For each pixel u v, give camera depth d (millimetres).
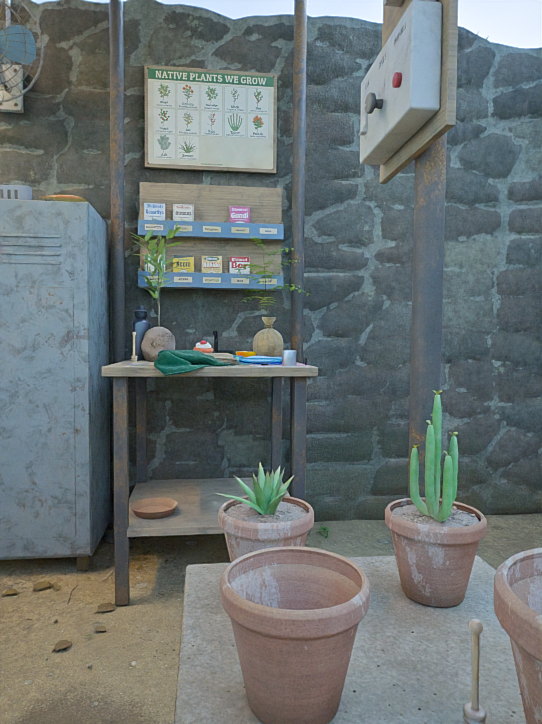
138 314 2036
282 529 698
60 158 2187
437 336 923
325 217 2339
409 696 540
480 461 2499
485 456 2499
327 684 481
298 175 2204
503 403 2505
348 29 2308
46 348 1807
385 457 2440
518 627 386
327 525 2365
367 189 2355
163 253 1915
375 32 2323
